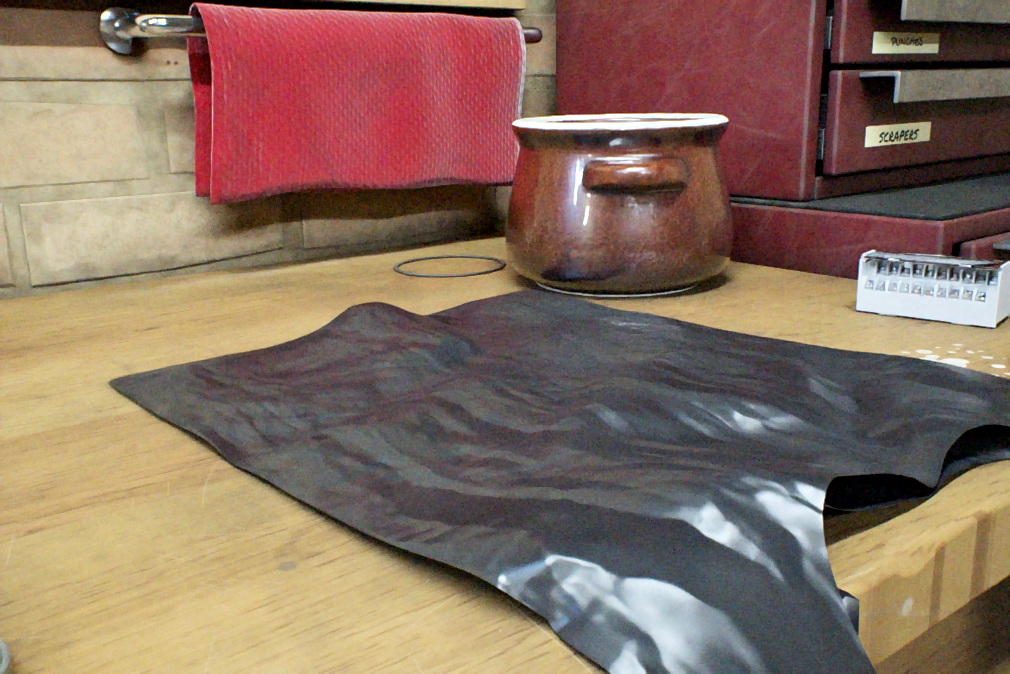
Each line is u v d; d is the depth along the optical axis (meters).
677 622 0.246
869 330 0.563
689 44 0.811
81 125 0.728
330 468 0.357
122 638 0.261
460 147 0.855
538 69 0.994
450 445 0.377
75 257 0.741
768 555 0.264
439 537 0.293
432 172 0.840
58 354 0.552
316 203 0.861
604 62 0.892
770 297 0.657
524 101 0.989
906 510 0.327
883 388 0.432
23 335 0.599
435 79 0.823
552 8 0.992
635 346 0.515
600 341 0.526
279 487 0.349
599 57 0.896
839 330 0.565
